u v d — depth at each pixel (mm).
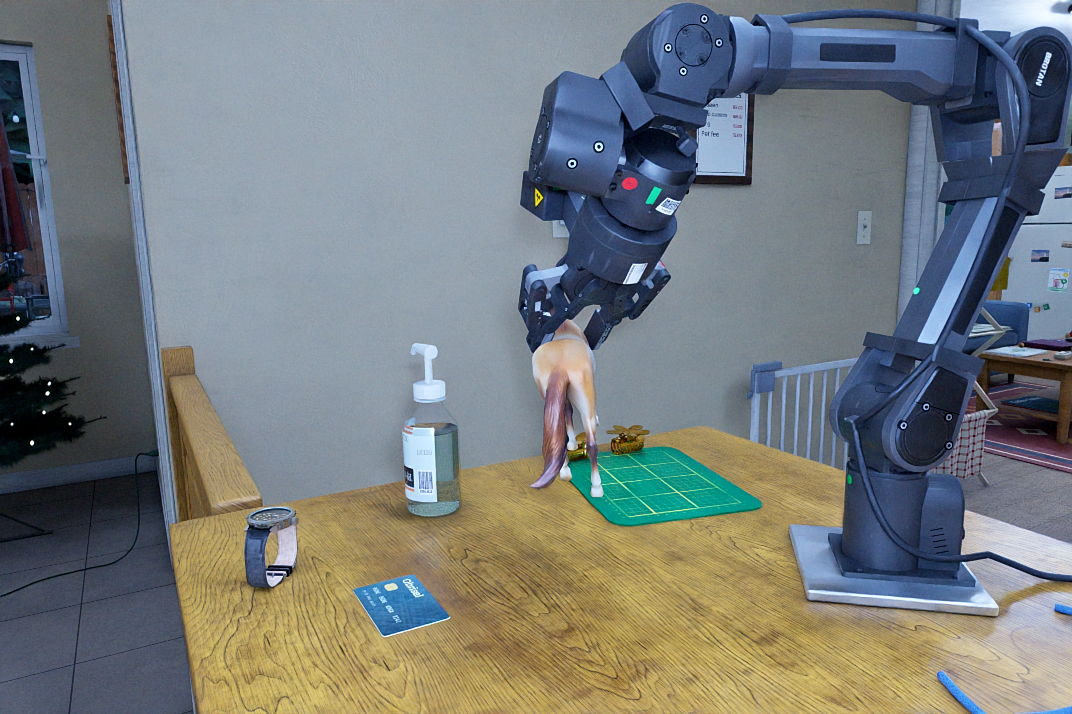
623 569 651
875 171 2579
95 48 3496
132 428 3800
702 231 2239
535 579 635
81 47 3469
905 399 573
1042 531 2922
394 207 1767
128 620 2365
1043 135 555
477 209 1872
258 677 501
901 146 2628
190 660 528
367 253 1751
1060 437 4051
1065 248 6132
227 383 1640
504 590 617
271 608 594
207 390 1622
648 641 537
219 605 600
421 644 538
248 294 1635
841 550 647
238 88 1567
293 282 1678
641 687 483
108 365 3708
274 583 631
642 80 526
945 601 567
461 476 905
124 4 1448
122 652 2184
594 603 593
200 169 1554
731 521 753
